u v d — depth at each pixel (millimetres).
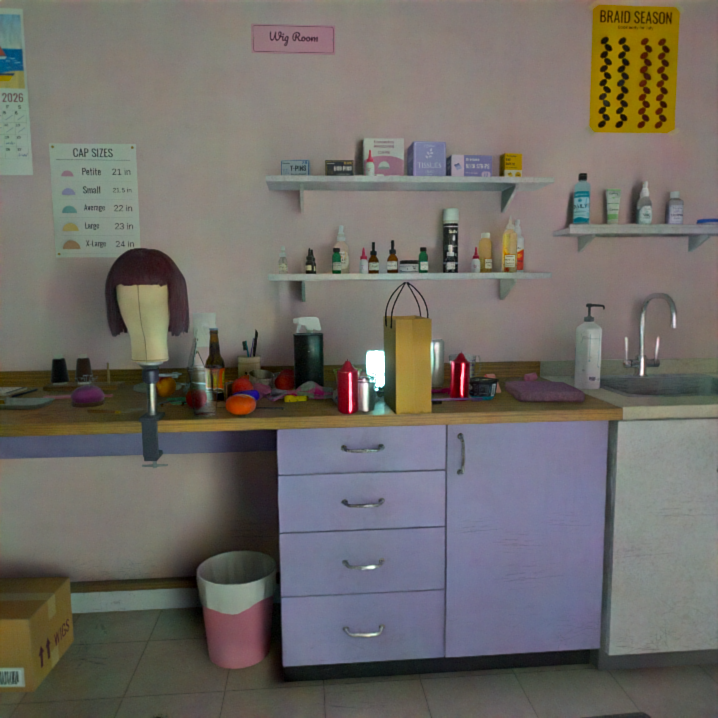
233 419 1706
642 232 2270
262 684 1949
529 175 2362
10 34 2152
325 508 1839
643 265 2440
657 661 2016
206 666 2045
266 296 2330
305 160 2168
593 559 1930
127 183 2242
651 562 1904
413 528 1870
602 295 2439
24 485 2332
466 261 2379
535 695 1885
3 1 2142
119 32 2184
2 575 2363
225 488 2398
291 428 1723
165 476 2373
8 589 2079
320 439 1815
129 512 2377
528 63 2315
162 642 2185
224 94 2237
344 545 1857
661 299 2461
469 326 2408
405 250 2354
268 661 2069
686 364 2479
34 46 2166
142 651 2132
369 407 1793
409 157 2234
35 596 2031
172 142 2240
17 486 2331
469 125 2323
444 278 2177
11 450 2273
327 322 2360
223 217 2285
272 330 2346
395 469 1844
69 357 2294
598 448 1890
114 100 2208
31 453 2280
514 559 1908
